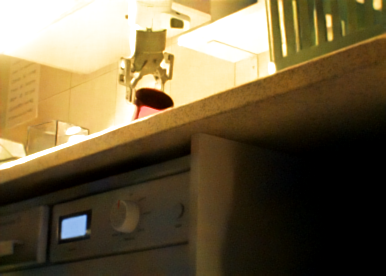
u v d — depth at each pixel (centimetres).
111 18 223.9
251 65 206.7
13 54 250.8
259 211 124.0
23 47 245.2
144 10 185.9
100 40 238.6
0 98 309.4
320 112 109.8
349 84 99.4
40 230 148.4
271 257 123.7
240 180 122.9
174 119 119.0
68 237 144.0
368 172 139.7
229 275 118.2
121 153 132.3
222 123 115.6
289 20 114.6
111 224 135.1
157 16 186.4
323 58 99.3
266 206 125.0
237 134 120.5
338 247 132.8
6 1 248.8
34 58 253.4
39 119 284.0
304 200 130.2
